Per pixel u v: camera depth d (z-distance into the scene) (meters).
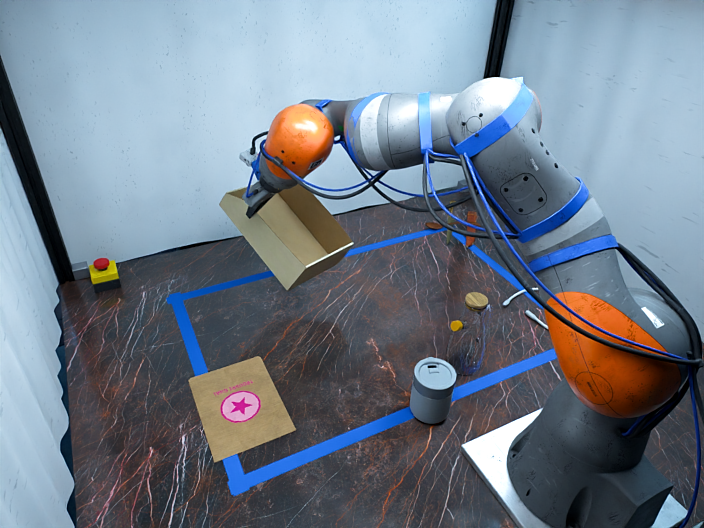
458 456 1.096
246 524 0.964
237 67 1.475
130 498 0.998
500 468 1.056
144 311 1.432
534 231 0.804
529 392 1.245
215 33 1.401
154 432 1.118
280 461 1.071
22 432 0.779
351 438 1.122
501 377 1.280
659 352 0.741
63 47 1.264
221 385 1.227
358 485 1.034
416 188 2.017
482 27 1.779
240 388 1.222
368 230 1.818
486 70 1.852
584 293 0.773
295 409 1.179
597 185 1.601
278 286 1.543
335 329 1.399
